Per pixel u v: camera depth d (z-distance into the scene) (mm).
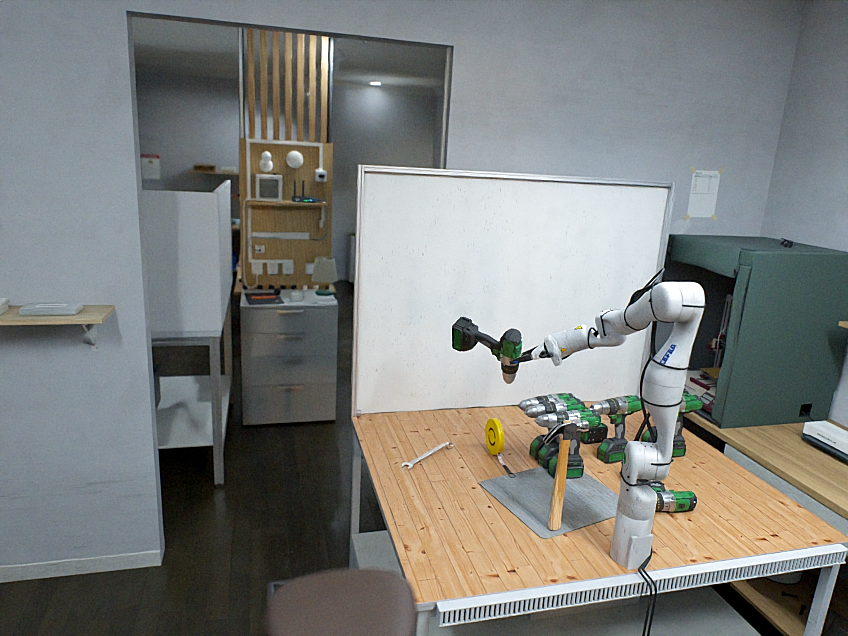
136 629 2205
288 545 2728
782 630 2168
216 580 2480
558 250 2418
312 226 4069
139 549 2514
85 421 2322
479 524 1706
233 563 2588
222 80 7409
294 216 4021
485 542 1627
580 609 2097
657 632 2032
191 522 2851
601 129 2553
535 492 1881
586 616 2087
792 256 2249
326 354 3863
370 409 2390
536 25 2368
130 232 2188
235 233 7920
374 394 2379
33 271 2140
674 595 2214
